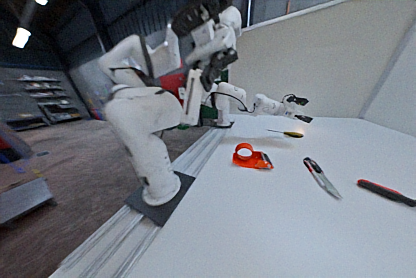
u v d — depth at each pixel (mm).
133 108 218
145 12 2666
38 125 4688
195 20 192
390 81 744
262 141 678
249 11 1623
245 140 708
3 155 2021
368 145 556
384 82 779
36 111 4873
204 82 177
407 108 640
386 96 754
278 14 1595
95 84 4781
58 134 3616
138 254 231
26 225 1001
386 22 694
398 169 404
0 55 4157
